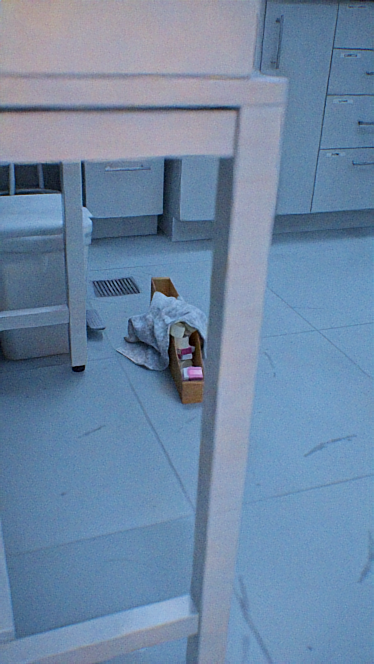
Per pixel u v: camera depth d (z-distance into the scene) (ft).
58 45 1.422
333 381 5.240
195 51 1.528
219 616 2.540
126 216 8.131
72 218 4.587
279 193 8.096
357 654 3.023
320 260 7.763
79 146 1.548
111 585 3.317
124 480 4.047
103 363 5.337
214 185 7.744
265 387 5.111
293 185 8.113
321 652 3.024
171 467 4.184
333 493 4.023
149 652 2.985
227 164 1.747
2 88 1.422
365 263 7.738
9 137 1.485
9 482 3.984
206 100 1.590
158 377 5.177
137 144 1.594
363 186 8.478
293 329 6.059
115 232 8.178
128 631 2.426
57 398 4.842
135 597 3.257
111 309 6.278
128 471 4.126
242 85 1.604
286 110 7.625
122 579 3.354
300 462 4.284
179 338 5.035
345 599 3.303
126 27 1.453
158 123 1.589
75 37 1.426
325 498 3.979
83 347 5.090
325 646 3.054
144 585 3.326
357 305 6.620
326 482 4.114
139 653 2.978
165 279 6.032
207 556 2.356
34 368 5.224
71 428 4.512
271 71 7.348
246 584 3.360
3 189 9.040
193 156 1.659
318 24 7.289
